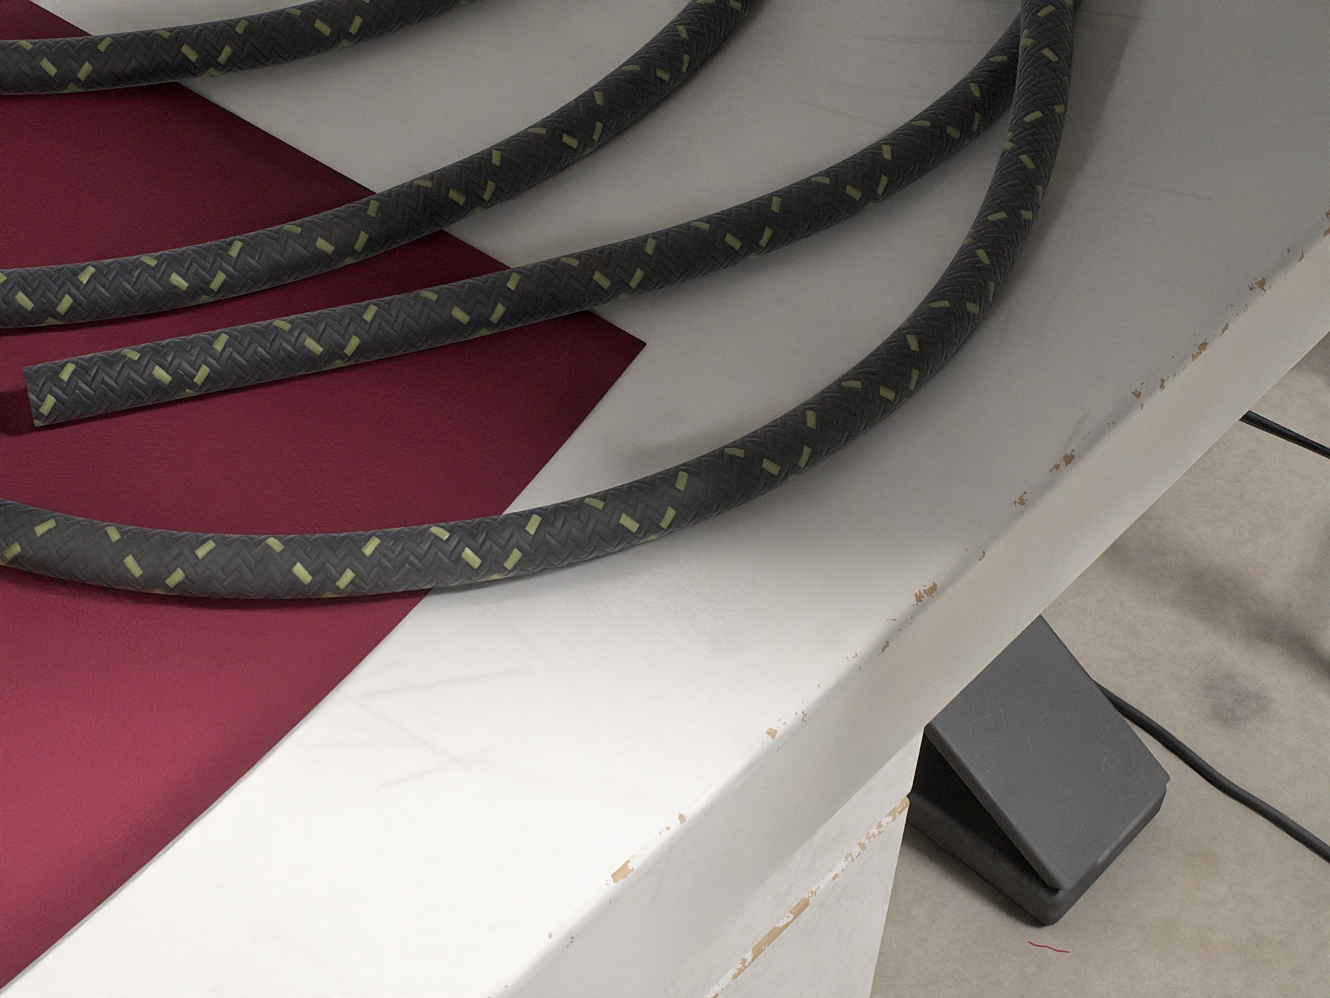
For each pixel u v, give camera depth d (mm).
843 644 288
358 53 360
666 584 294
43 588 289
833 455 309
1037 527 311
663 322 324
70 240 330
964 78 349
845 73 360
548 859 267
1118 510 336
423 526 288
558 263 318
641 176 343
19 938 258
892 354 310
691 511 295
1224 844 1219
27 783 271
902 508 303
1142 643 1303
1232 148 352
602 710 281
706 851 280
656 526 293
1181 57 365
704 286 329
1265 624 1314
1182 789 1240
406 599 290
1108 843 1171
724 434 311
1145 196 344
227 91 353
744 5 362
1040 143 335
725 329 323
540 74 358
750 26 367
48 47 345
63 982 255
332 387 313
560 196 340
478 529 288
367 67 357
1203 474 1386
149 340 318
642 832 270
